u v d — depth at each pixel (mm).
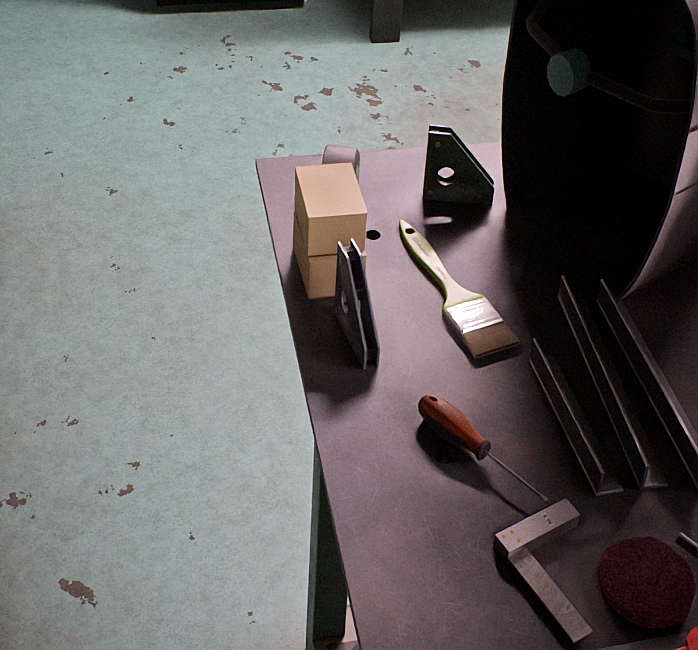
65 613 1924
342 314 1110
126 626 1912
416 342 1110
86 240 2660
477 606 891
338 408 1040
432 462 998
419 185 1304
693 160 1063
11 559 1998
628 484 991
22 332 2421
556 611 883
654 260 1137
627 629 883
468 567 918
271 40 3399
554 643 871
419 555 924
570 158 1321
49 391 2299
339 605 1623
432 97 3208
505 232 1247
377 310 1142
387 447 1008
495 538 928
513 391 1068
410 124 3099
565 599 891
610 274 1203
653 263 1141
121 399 2293
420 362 1090
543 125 1281
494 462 1002
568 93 1075
